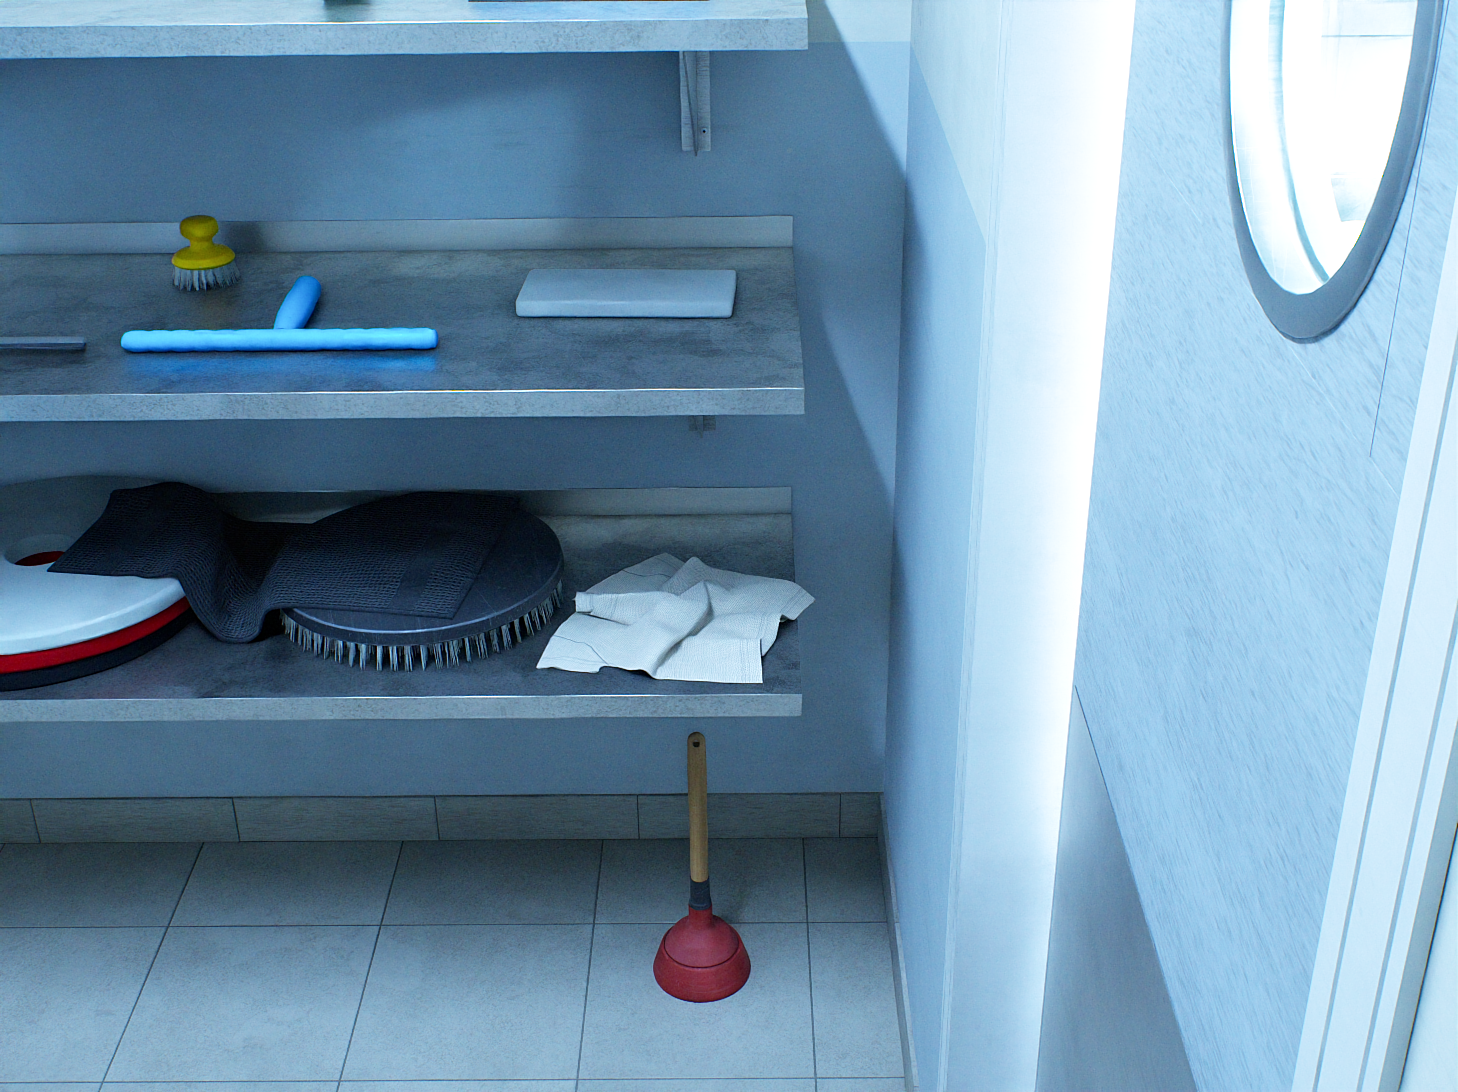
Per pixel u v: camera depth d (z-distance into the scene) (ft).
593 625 7.264
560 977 8.123
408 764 8.821
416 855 8.913
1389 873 1.826
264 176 7.432
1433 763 1.707
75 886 8.732
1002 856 5.503
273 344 6.549
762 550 7.839
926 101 6.556
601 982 8.092
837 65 7.208
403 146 7.371
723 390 6.242
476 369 6.418
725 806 8.901
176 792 8.906
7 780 8.876
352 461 8.046
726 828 8.965
